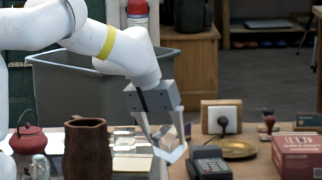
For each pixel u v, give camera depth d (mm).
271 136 2306
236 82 6821
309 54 7713
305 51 7850
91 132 2069
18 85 5584
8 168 1680
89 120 2170
